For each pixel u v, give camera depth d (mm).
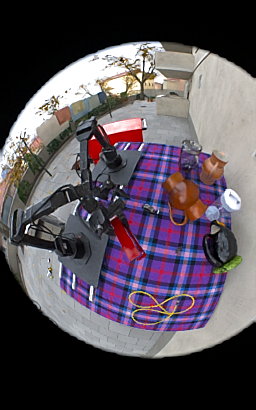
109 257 439
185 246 464
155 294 346
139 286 369
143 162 739
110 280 377
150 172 689
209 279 362
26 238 105
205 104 1057
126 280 383
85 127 275
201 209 430
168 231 505
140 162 740
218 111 684
